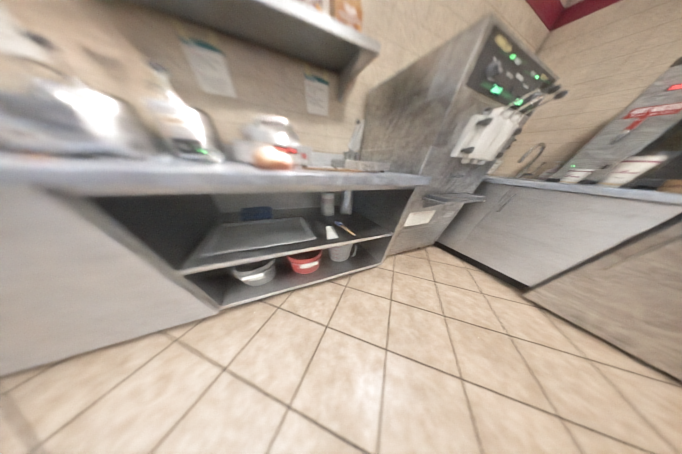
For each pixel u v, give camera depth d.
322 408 0.476
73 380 0.500
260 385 0.516
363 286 0.961
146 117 0.603
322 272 0.889
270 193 0.987
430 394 0.521
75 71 0.488
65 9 0.426
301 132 0.842
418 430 0.448
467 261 1.280
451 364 0.605
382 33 0.707
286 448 0.407
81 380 0.501
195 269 0.479
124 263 0.362
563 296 0.782
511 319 0.808
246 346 0.619
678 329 0.557
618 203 0.624
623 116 0.720
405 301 0.874
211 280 0.633
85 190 0.272
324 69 0.710
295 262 0.778
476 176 0.873
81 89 0.403
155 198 0.449
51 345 0.431
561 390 0.552
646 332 0.611
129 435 0.410
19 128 0.270
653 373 0.619
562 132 1.063
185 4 0.448
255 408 0.468
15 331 0.367
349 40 0.539
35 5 0.409
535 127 1.161
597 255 0.743
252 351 0.604
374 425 0.452
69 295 0.361
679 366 0.570
